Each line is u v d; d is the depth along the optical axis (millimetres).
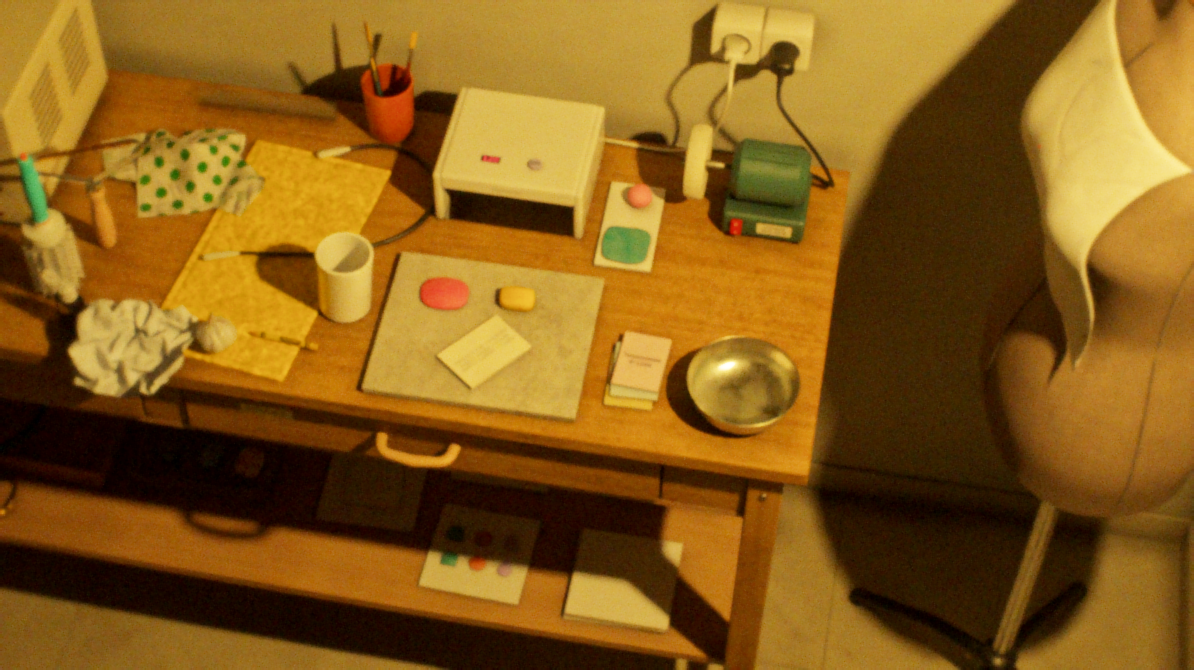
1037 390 2355
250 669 3149
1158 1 2099
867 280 2972
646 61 2712
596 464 2528
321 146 2774
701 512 3035
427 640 3191
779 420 2445
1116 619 3237
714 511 2569
